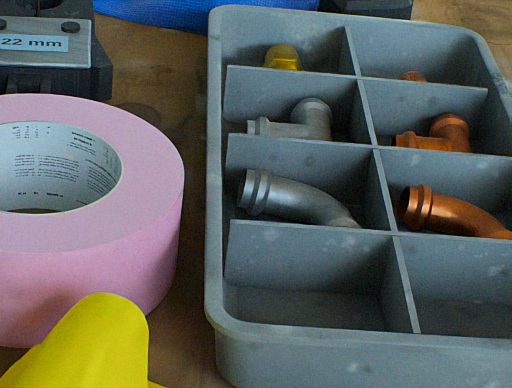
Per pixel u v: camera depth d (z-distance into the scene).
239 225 0.503
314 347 0.446
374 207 0.555
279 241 0.508
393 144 0.623
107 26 0.743
